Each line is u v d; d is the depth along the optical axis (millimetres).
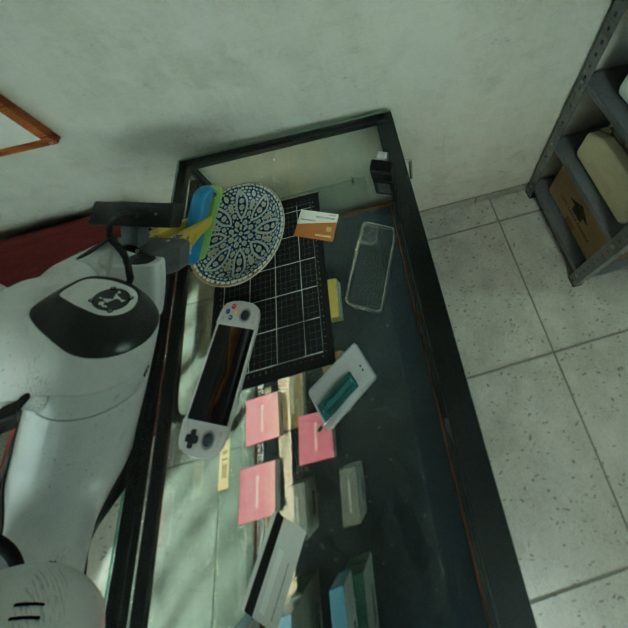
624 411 1227
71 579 189
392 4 775
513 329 1396
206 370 647
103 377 327
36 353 322
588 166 1254
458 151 1318
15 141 804
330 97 949
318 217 818
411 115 1088
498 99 1129
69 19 644
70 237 1010
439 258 1578
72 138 853
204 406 616
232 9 700
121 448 346
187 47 740
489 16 864
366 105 1006
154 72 767
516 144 1379
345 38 815
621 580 1014
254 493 732
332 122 1028
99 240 1045
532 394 1274
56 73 717
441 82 1006
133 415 355
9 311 347
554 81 1126
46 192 974
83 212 1079
